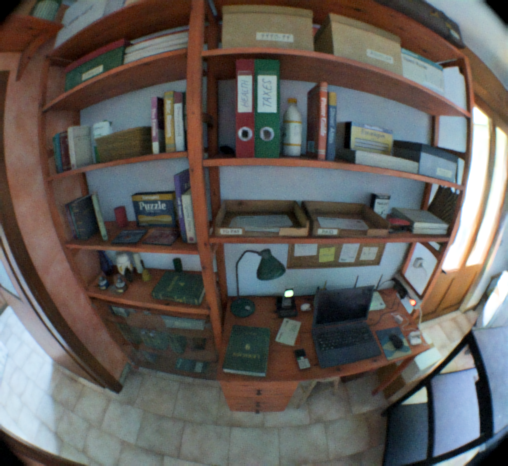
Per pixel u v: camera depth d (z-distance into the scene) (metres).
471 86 0.346
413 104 0.641
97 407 0.832
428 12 0.201
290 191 0.946
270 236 0.718
